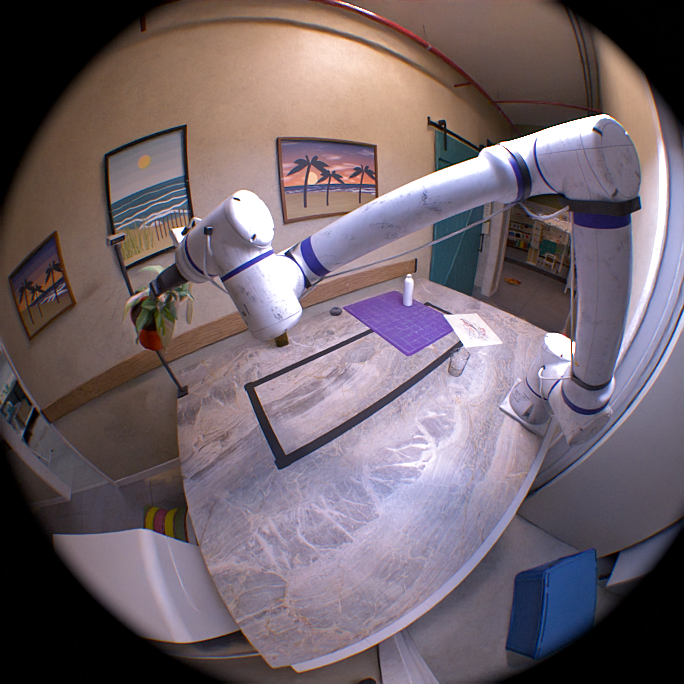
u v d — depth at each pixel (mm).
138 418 804
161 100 296
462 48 636
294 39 419
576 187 151
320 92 731
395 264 1639
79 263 369
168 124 406
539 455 475
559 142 132
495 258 3042
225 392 783
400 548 336
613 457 324
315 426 671
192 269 277
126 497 638
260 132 710
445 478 491
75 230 293
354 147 1026
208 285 912
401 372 878
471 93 1263
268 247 303
